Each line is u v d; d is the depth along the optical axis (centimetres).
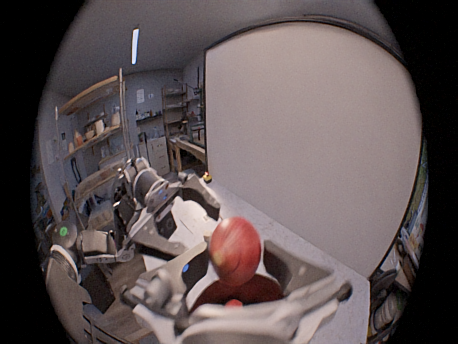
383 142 18.1
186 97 287.7
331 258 51.6
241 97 75.5
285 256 9.3
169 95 282.0
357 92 24.2
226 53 70.9
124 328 48.2
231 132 91.6
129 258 25.3
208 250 13.3
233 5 73.5
